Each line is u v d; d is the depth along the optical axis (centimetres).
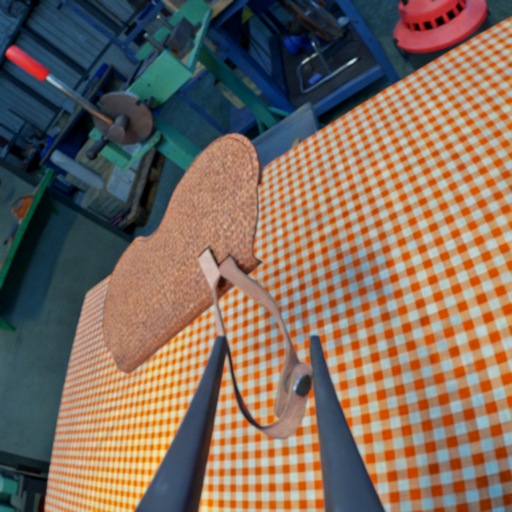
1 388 139.8
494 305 26.9
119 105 72.1
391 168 42.1
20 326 160.0
